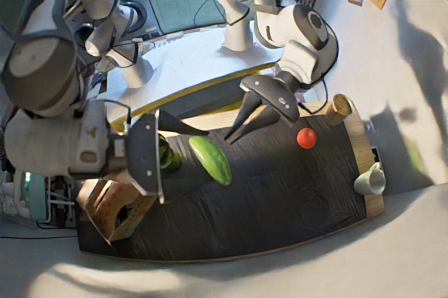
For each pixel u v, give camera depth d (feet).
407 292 0.251
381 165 2.468
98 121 0.518
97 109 0.524
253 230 1.551
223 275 1.137
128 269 1.228
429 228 0.559
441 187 1.021
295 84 1.064
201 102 3.571
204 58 2.687
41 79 0.287
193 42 2.842
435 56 0.894
